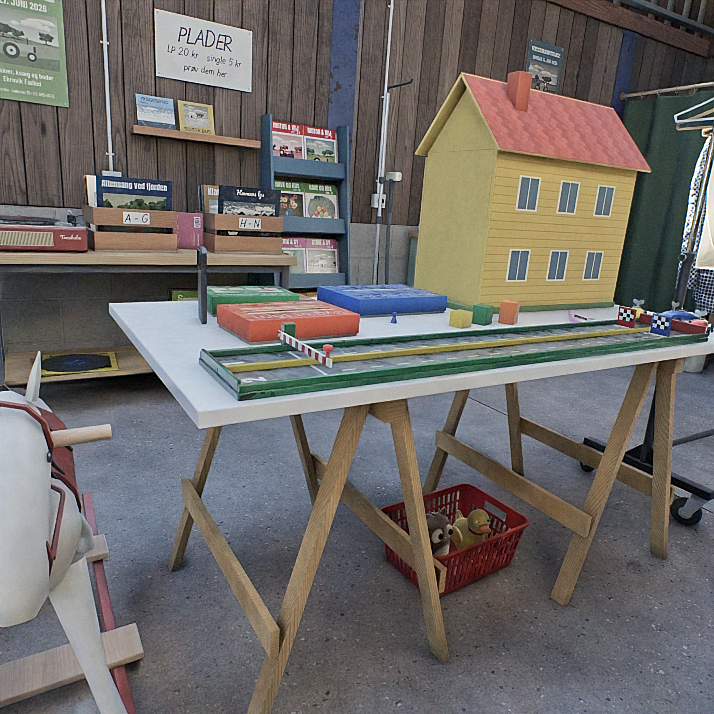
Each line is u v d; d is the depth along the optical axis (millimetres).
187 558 1620
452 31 3642
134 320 1242
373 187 3632
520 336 1304
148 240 2547
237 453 2297
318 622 1410
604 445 2246
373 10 3329
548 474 2309
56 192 2725
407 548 1332
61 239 2311
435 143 1696
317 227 3297
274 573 1581
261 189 2752
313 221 3281
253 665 1268
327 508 1015
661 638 1443
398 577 1602
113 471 2082
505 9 3813
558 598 1545
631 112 4521
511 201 1557
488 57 3839
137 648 1207
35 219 2336
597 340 1320
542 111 1647
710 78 5040
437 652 1310
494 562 1631
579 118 1737
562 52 4164
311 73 3230
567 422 2912
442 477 2217
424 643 1367
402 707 1190
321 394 854
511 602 1533
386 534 1407
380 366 981
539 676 1295
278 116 3192
